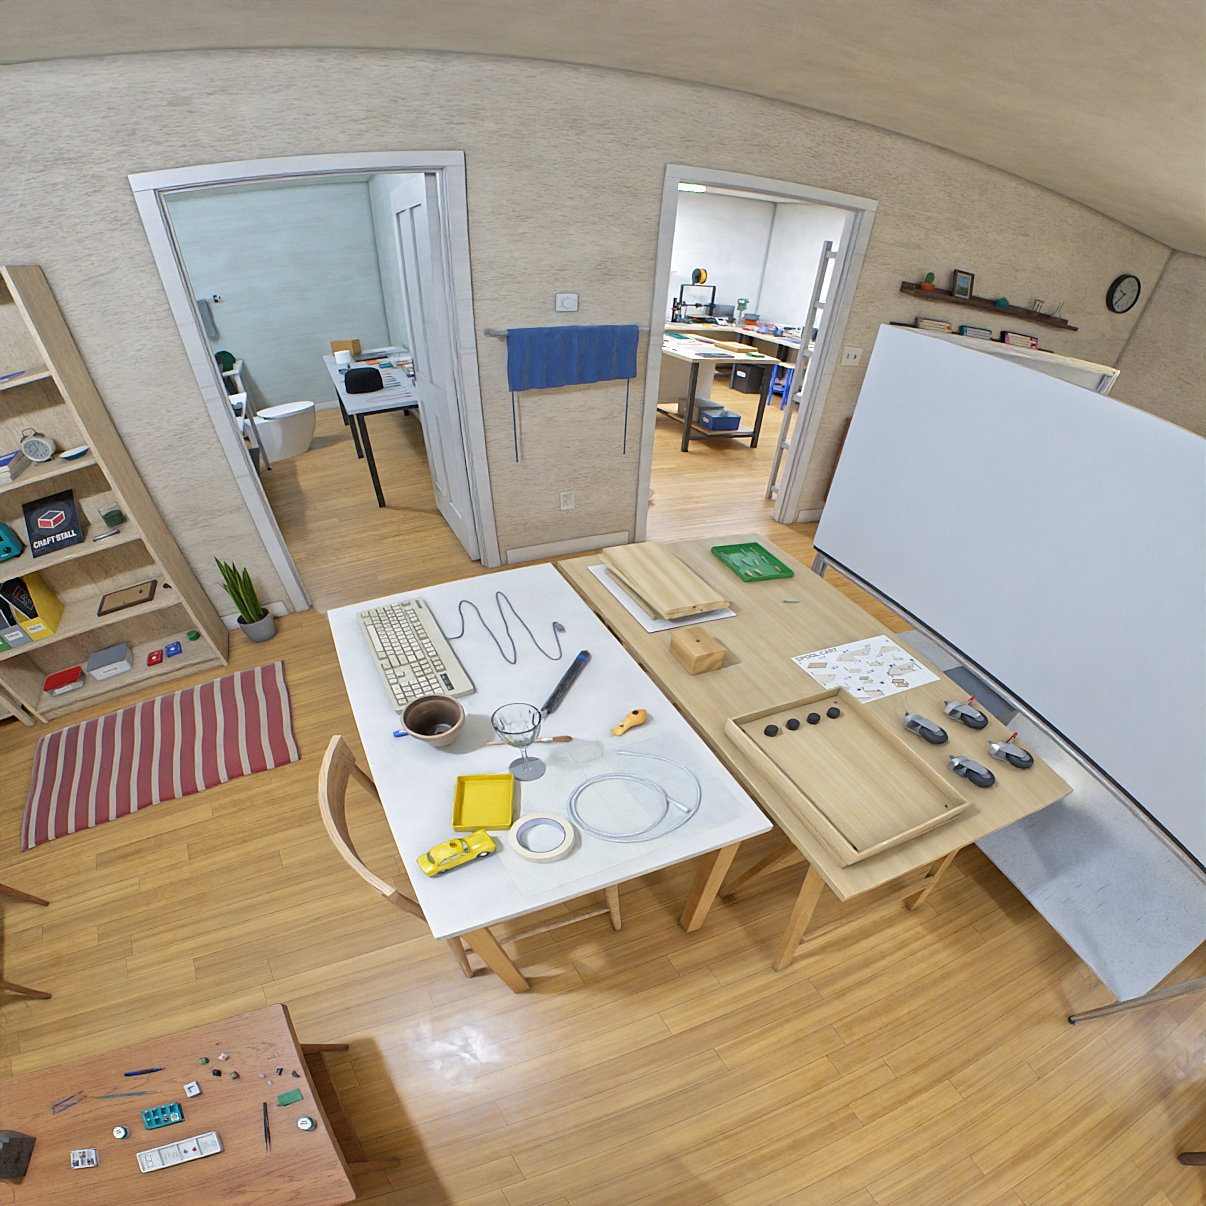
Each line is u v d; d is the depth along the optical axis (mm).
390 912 1665
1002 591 1236
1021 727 2083
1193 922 1585
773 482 3526
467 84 952
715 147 1359
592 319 1905
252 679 2224
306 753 2014
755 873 1484
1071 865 1699
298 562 2829
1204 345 2470
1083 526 991
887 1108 1405
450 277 1561
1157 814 1116
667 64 968
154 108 707
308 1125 921
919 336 1031
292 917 1615
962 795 1105
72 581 1819
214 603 2289
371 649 1301
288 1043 1036
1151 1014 1596
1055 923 1564
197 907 1590
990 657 1355
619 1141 1314
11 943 1397
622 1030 1510
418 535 3045
